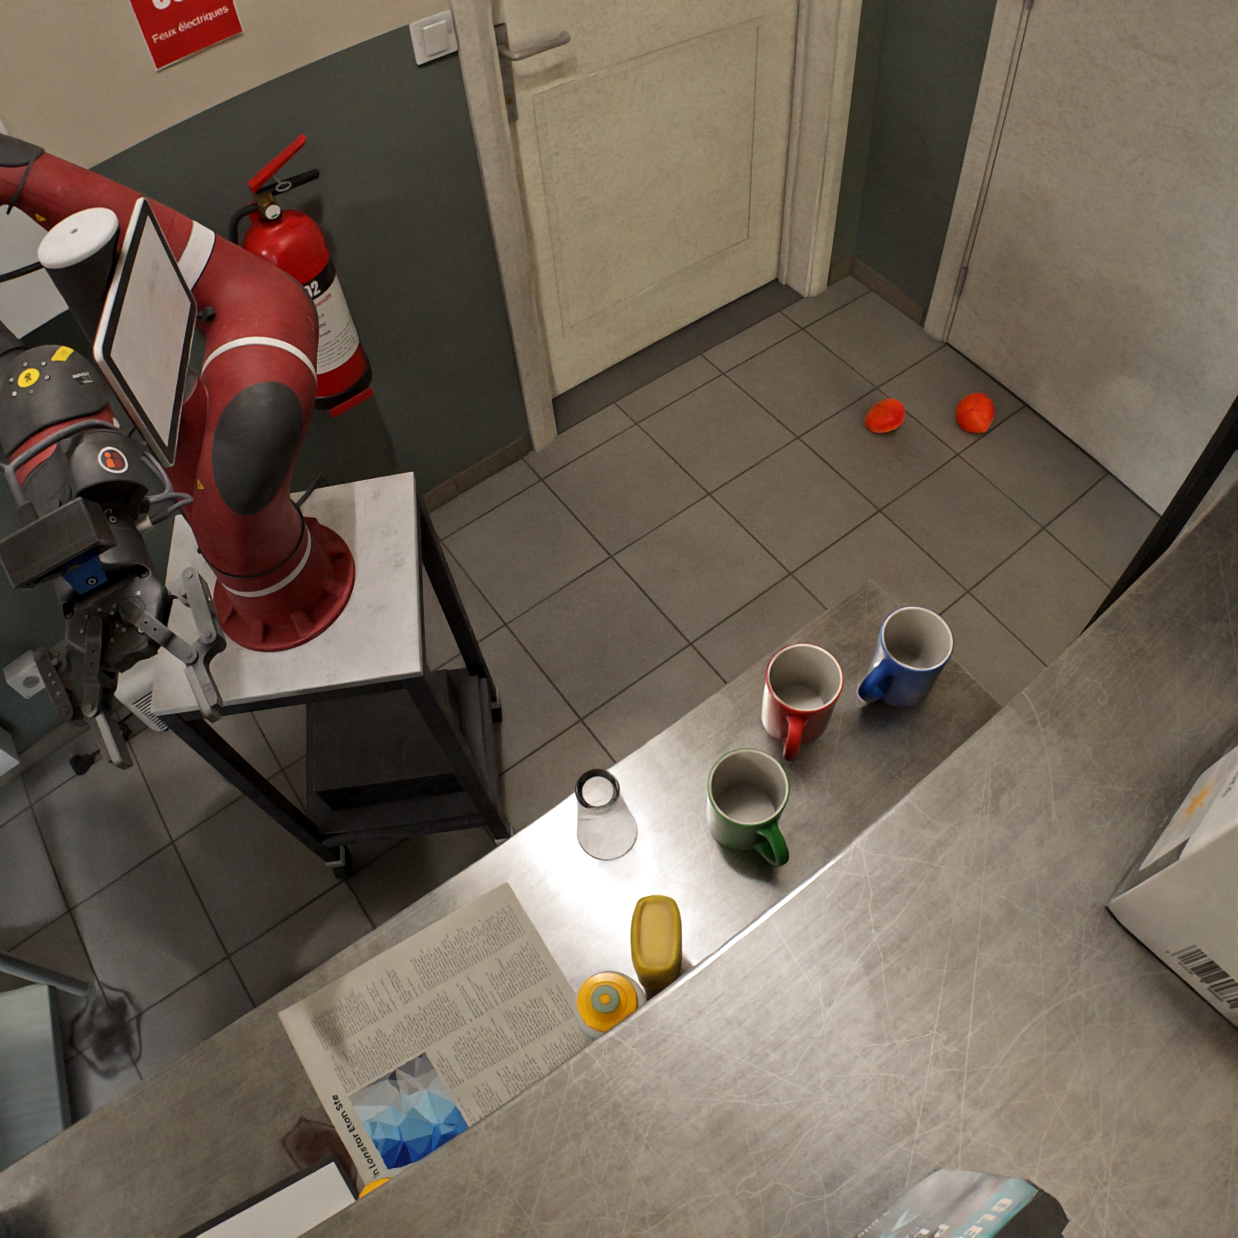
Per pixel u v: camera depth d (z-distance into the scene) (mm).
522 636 2113
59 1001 1671
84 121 1146
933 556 2180
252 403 920
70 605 586
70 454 573
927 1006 308
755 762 907
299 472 1947
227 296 981
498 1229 273
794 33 2038
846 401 2458
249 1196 751
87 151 1181
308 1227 732
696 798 963
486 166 1672
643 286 2395
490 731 1768
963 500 2266
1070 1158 273
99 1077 1588
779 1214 272
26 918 1769
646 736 1969
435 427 2124
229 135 1320
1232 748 304
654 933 752
